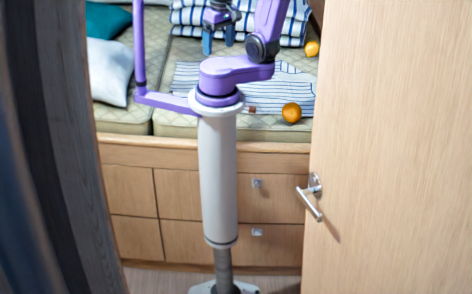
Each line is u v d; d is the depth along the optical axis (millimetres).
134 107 1834
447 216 917
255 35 1503
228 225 1629
